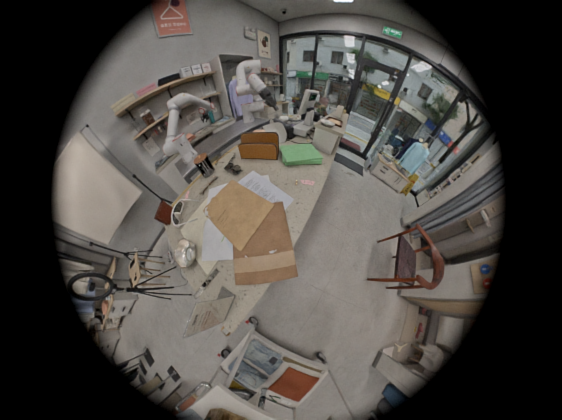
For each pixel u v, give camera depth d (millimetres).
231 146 1568
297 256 1086
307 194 436
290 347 506
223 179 499
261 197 424
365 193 1537
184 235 331
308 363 290
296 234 348
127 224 531
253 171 519
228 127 932
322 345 482
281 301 820
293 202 416
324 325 623
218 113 1268
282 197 429
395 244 983
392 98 762
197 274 259
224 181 491
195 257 289
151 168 742
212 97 1004
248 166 544
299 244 1160
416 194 1401
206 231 347
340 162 1972
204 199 435
